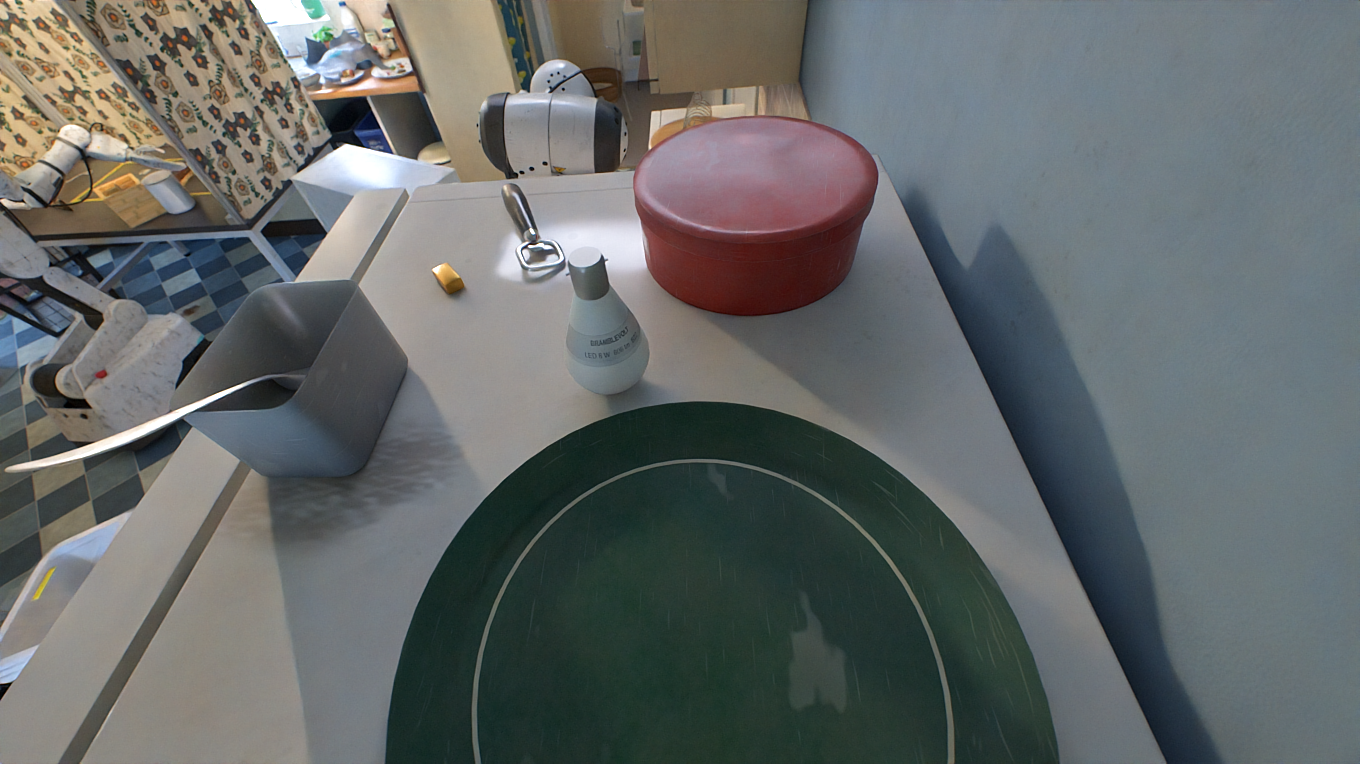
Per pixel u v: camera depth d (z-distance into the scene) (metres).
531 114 0.729
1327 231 0.188
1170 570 0.255
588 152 0.752
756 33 1.011
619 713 0.251
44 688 0.289
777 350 0.391
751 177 0.406
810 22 0.970
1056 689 0.244
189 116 2.098
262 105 2.449
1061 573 0.275
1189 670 0.247
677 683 0.257
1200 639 0.241
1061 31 0.319
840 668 0.255
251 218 2.377
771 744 0.238
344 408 0.335
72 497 2.381
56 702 0.284
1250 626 0.218
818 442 0.320
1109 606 0.294
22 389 2.875
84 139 2.144
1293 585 0.202
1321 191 0.189
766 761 0.235
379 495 0.343
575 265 0.296
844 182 0.390
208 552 0.330
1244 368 0.218
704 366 0.387
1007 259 0.380
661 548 0.301
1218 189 0.226
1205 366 0.234
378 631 0.289
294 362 0.398
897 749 0.233
